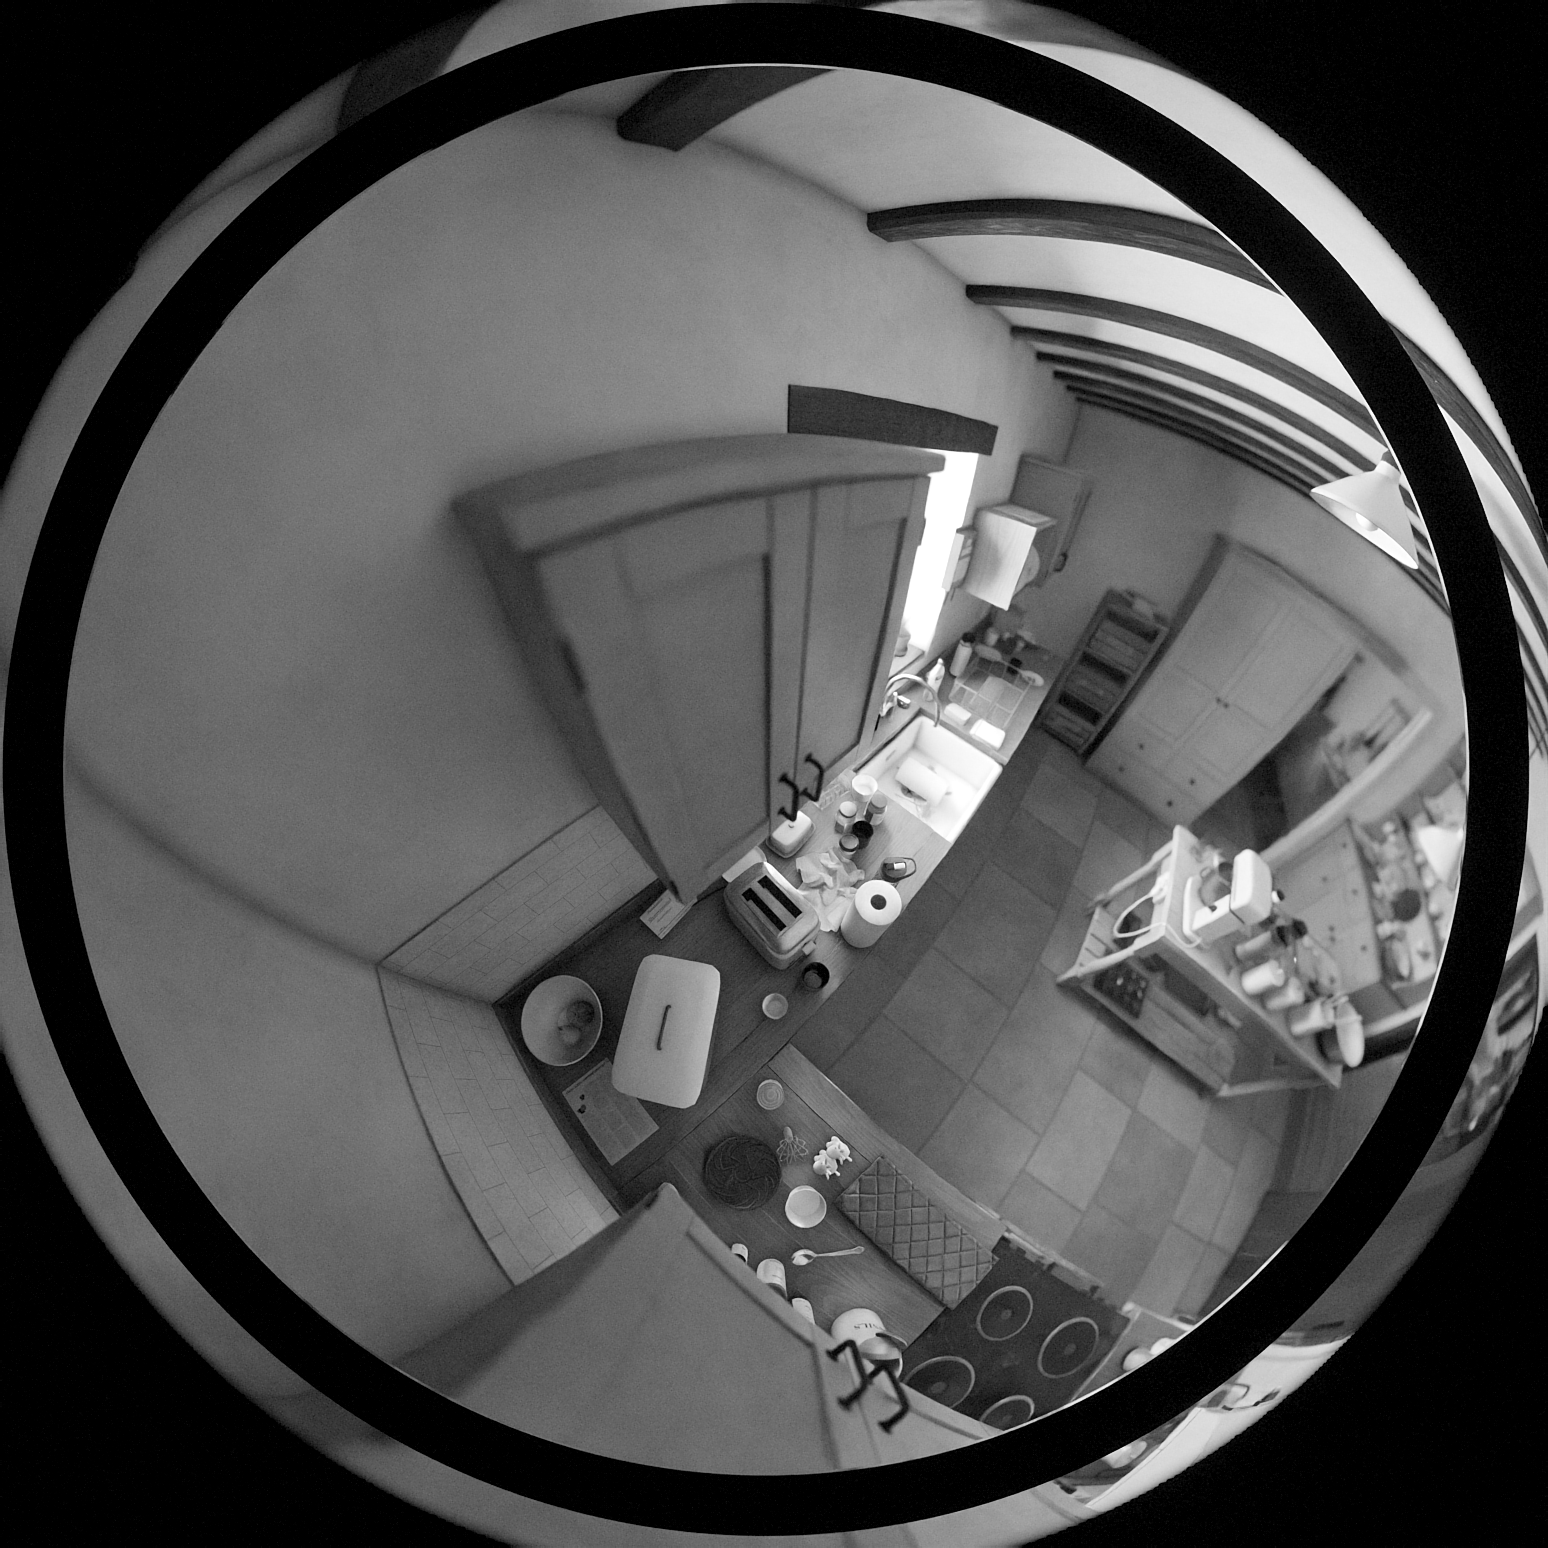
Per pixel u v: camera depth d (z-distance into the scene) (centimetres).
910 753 191.3
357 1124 26.8
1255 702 143.6
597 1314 12.1
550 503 18.6
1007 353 84.1
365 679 35.8
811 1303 45.6
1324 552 88.3
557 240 19.6
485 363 25.6
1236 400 48.4
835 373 56.3
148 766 15.0
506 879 71.3
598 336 31.1
